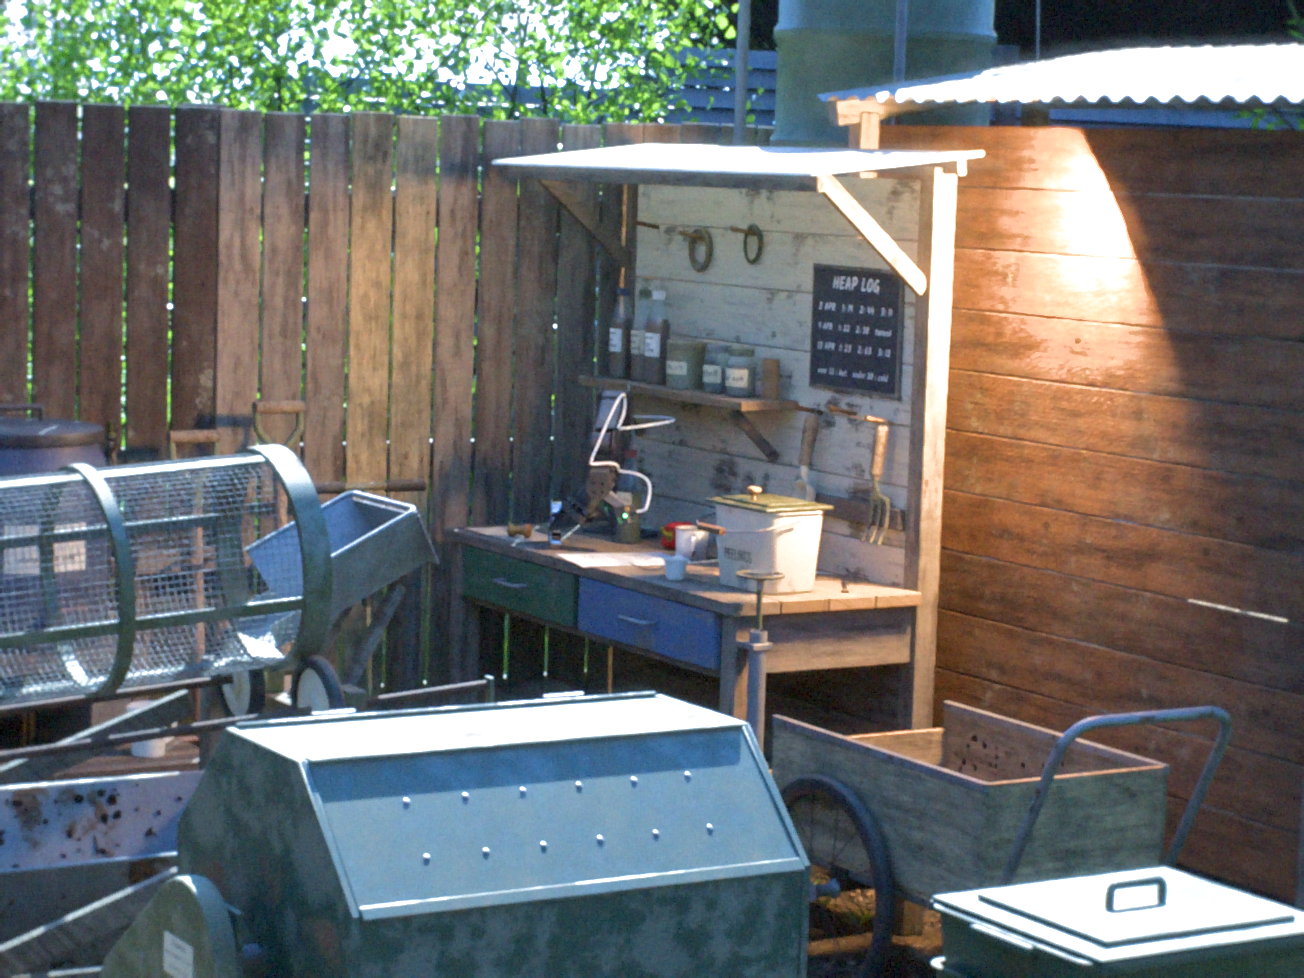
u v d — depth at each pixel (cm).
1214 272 635.0
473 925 352.9
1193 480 642.7
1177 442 646.7
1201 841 644.0
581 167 743.3
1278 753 622.7
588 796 370.3
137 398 741.4
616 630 705.4
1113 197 662.5
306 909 354.8
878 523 696.8
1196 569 642.7
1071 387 677.0
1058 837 604.6
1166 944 419.4
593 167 738.2
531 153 791.8
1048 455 684.8
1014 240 693.1
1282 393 618.4
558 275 800.8
